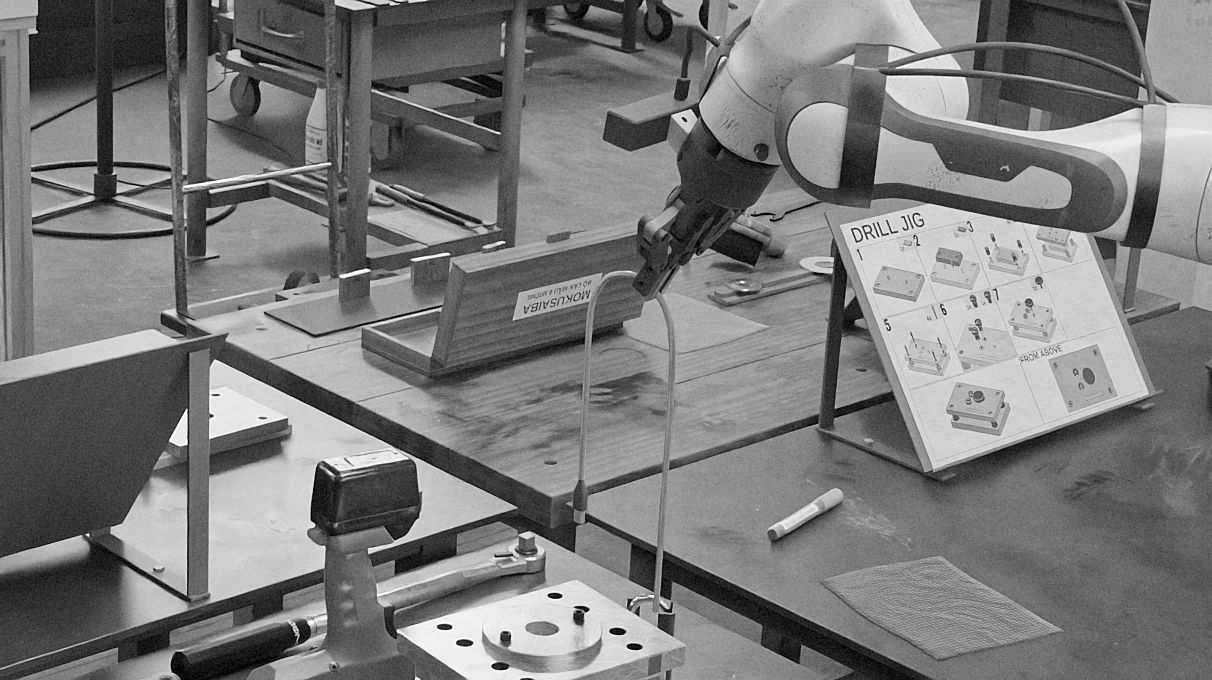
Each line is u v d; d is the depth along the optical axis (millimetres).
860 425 3018
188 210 6080
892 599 2557
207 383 2401
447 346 3048
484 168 7024
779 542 2677
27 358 3071
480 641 2081
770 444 2943
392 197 6100
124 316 5689
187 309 5244
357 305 3317
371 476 2183
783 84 1908
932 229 2996
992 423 2951
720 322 3344
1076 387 3063
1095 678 2416
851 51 1890
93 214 6407
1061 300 3099
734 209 2068
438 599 2544
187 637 4198
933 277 2970
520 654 2049
